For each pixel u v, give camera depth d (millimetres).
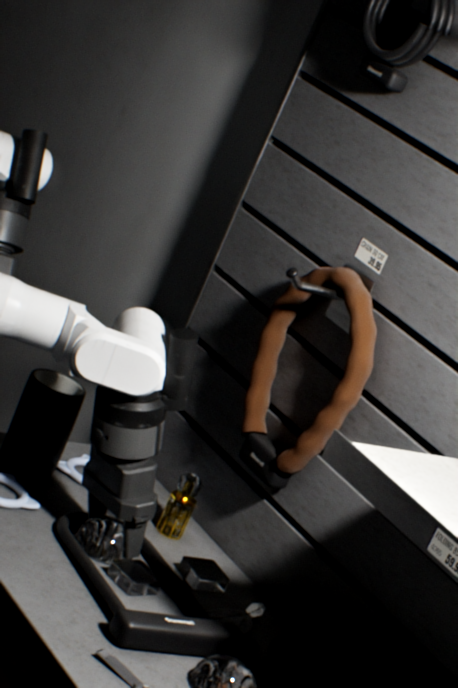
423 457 1782
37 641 1710
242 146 2264
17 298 1788
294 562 2026
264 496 2095
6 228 2035
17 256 2697
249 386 2078
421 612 1852
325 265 2068
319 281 2001
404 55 1928
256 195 2171
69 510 2036
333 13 2104
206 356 2211
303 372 2055
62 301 1817
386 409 1953
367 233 1996
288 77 2206
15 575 1807
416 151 1948
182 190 2360
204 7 2379
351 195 2047
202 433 2212
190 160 2354
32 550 1885
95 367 1803
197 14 2390
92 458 1936
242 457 2076
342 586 1955
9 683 1778
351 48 2061
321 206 2068
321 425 1965
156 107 2439
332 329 2024
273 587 2050
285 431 2068
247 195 2186
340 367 2004
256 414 2074
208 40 2360
